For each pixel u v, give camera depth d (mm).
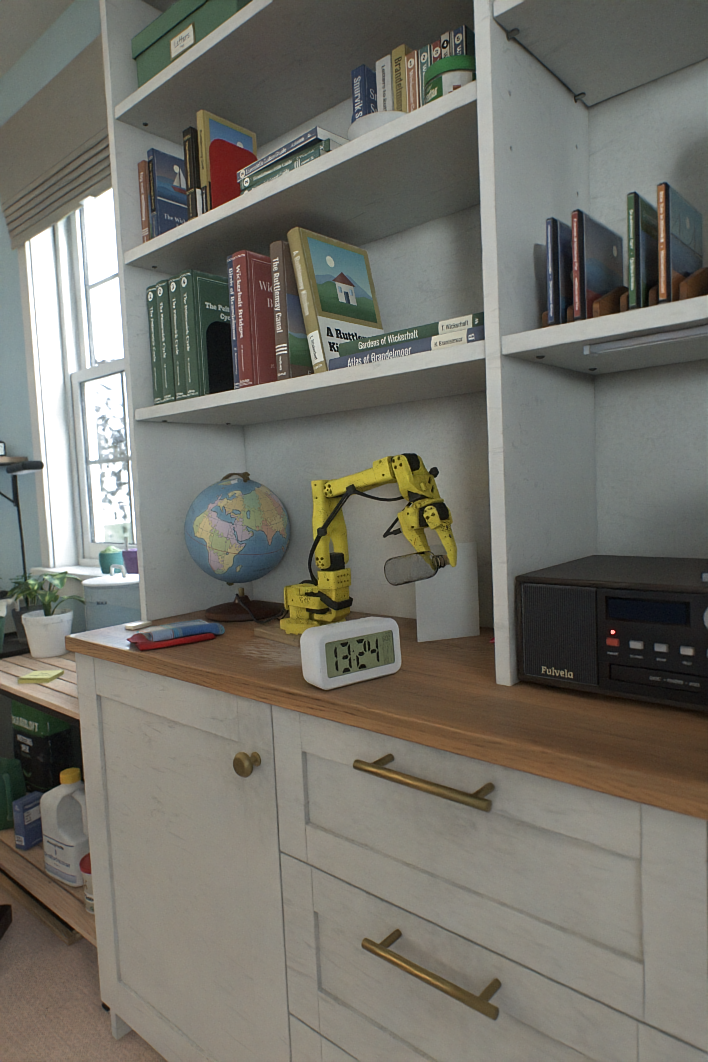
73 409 2303
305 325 1091
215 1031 1080
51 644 1871
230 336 1305
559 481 930
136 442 1347
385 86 1065
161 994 1183
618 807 608
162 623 1342
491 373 816
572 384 958
